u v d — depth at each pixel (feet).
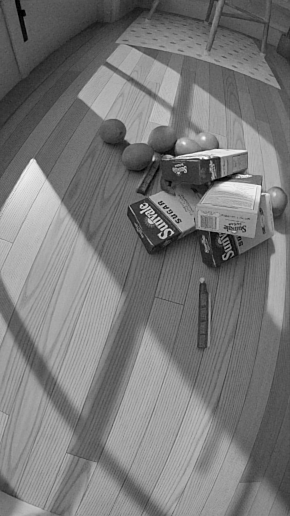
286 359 1.016
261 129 1.845
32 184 1.508
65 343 1.100
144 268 1.275
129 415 0.939
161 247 1.303
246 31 3.396
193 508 0.647
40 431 0.885
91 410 0.950
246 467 0.740
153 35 2.772
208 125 1.806
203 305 1.141
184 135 1.731
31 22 1.716
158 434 0.887
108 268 1.274
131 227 1.380
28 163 1.589
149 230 1.232
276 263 1.280
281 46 2.913
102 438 0.881
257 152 1.697
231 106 1.972
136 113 1.835
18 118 1.821
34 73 2.157
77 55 2.376
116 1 2.747
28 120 1.802
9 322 1.134
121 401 0.973
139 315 1.167
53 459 0.813
